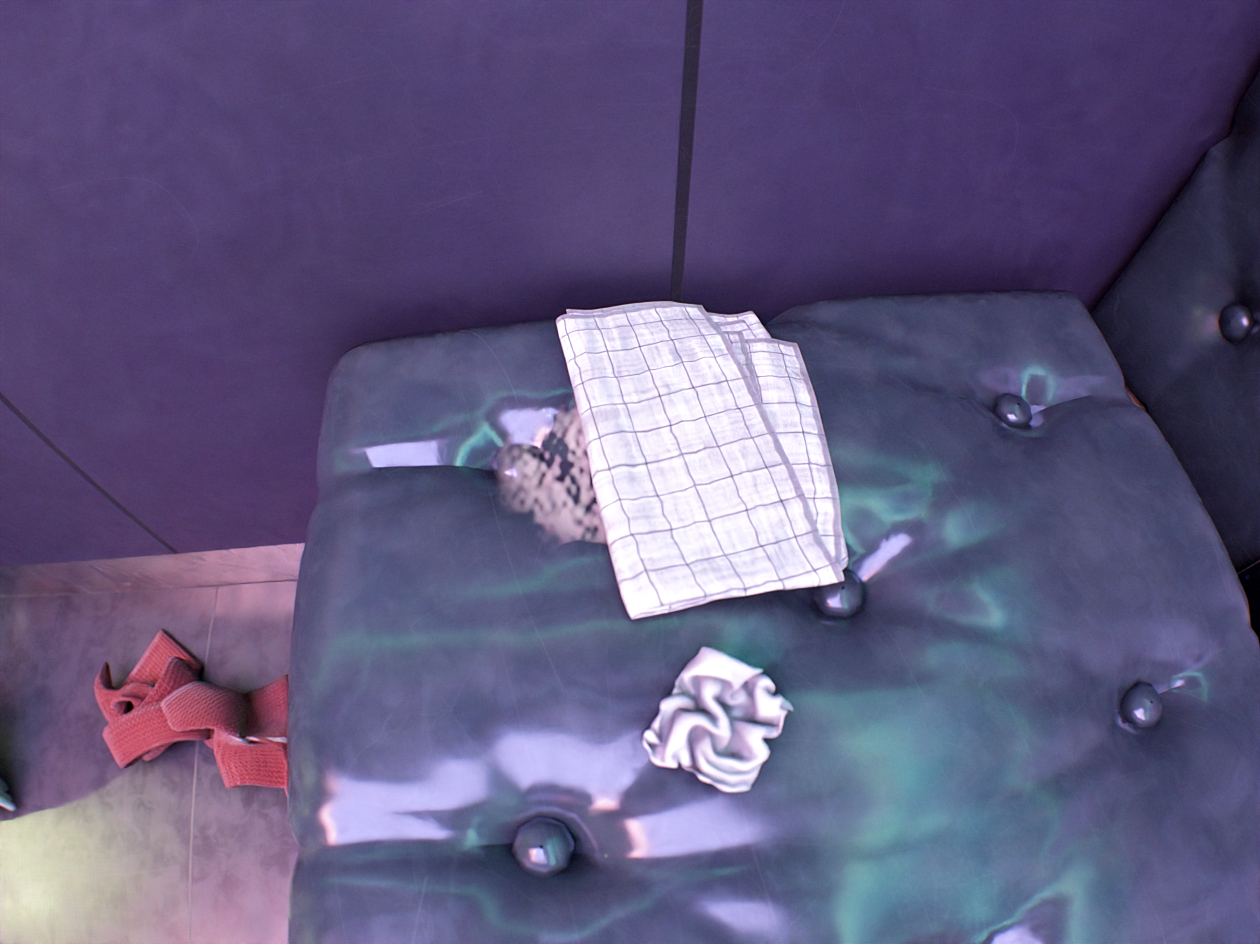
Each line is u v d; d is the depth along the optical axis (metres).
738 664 0.291
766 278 0.465
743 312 0.493
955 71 0.332
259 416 0.507
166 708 0.592
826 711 0.300
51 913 0.500
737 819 0.273
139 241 0.343
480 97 0.320
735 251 0.440
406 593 0.329
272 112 0.300
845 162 0.385
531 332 0.436
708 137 0.361
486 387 0.414
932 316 0.456
